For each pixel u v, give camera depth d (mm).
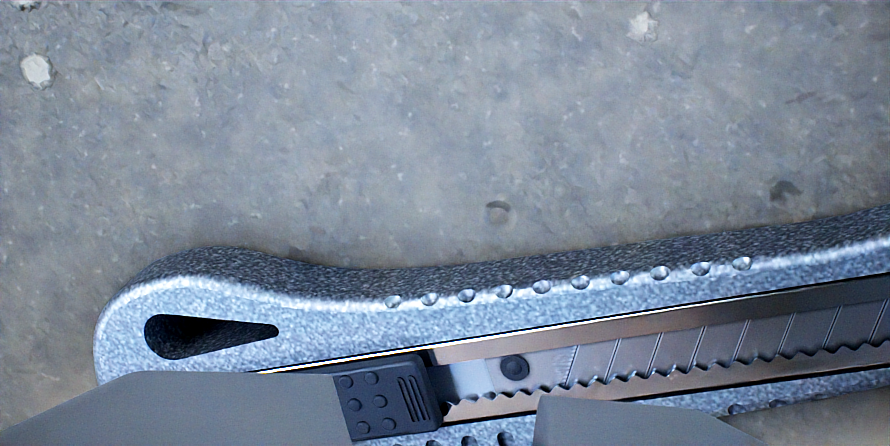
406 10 186
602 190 187
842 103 175
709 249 180
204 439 103
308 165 198
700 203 184
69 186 209
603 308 182
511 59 184
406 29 187
